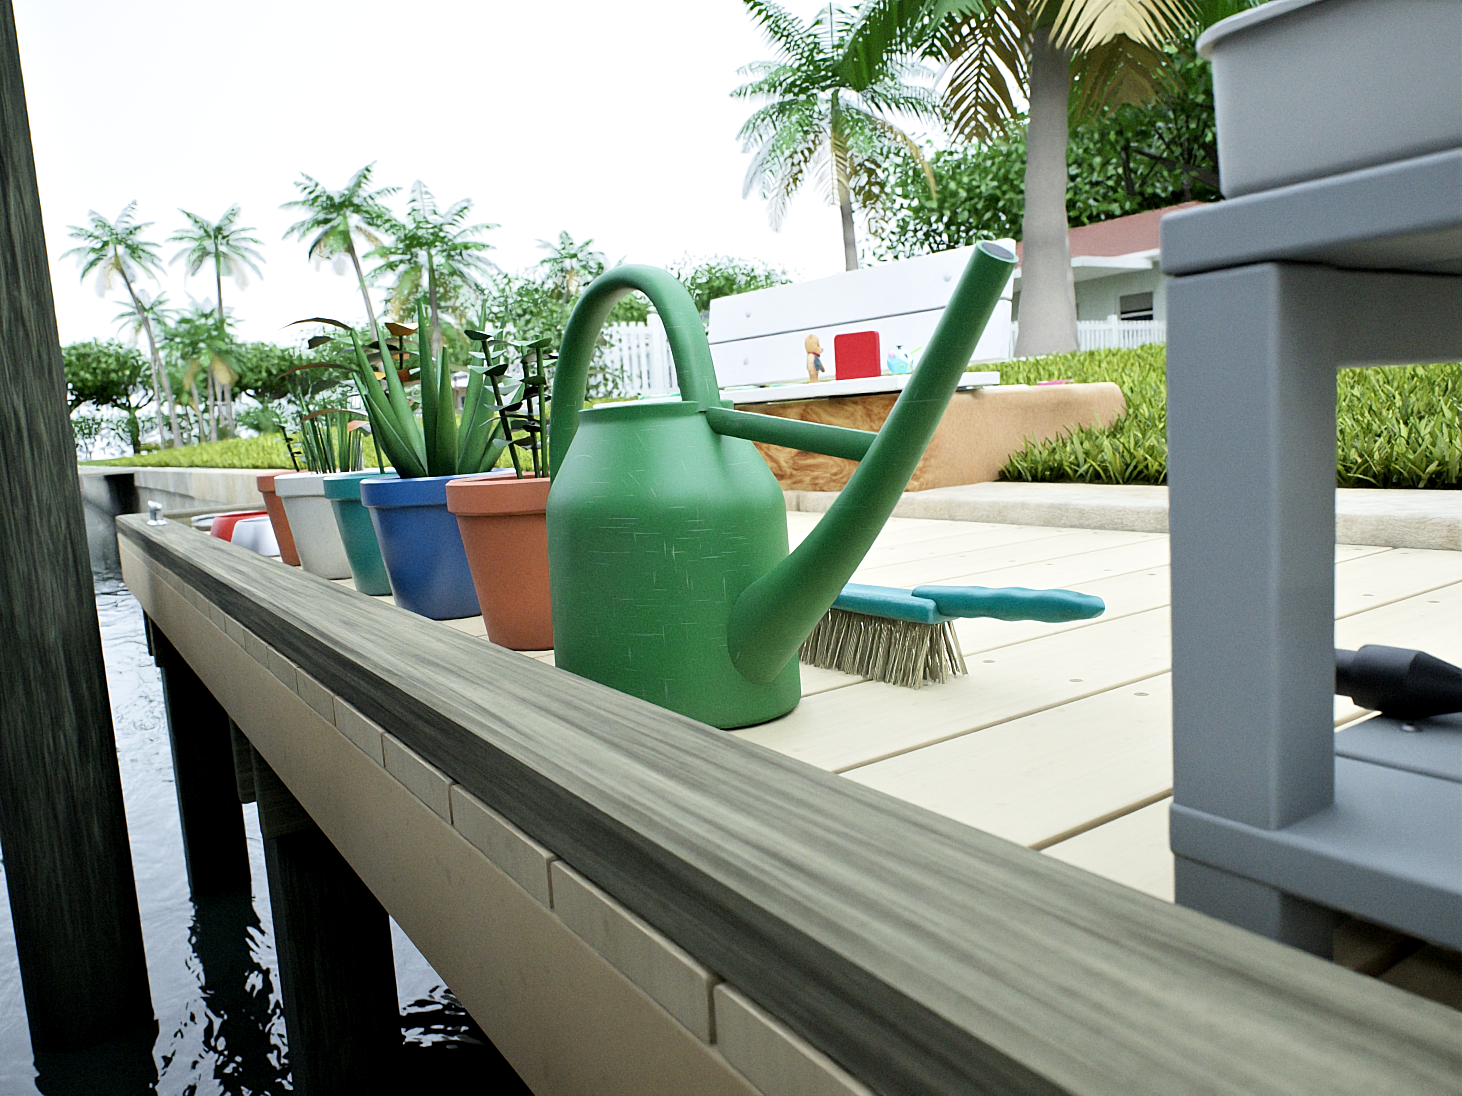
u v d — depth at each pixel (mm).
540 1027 508
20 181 1932
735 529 637
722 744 476
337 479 1279
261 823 1416
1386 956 354
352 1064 1530
